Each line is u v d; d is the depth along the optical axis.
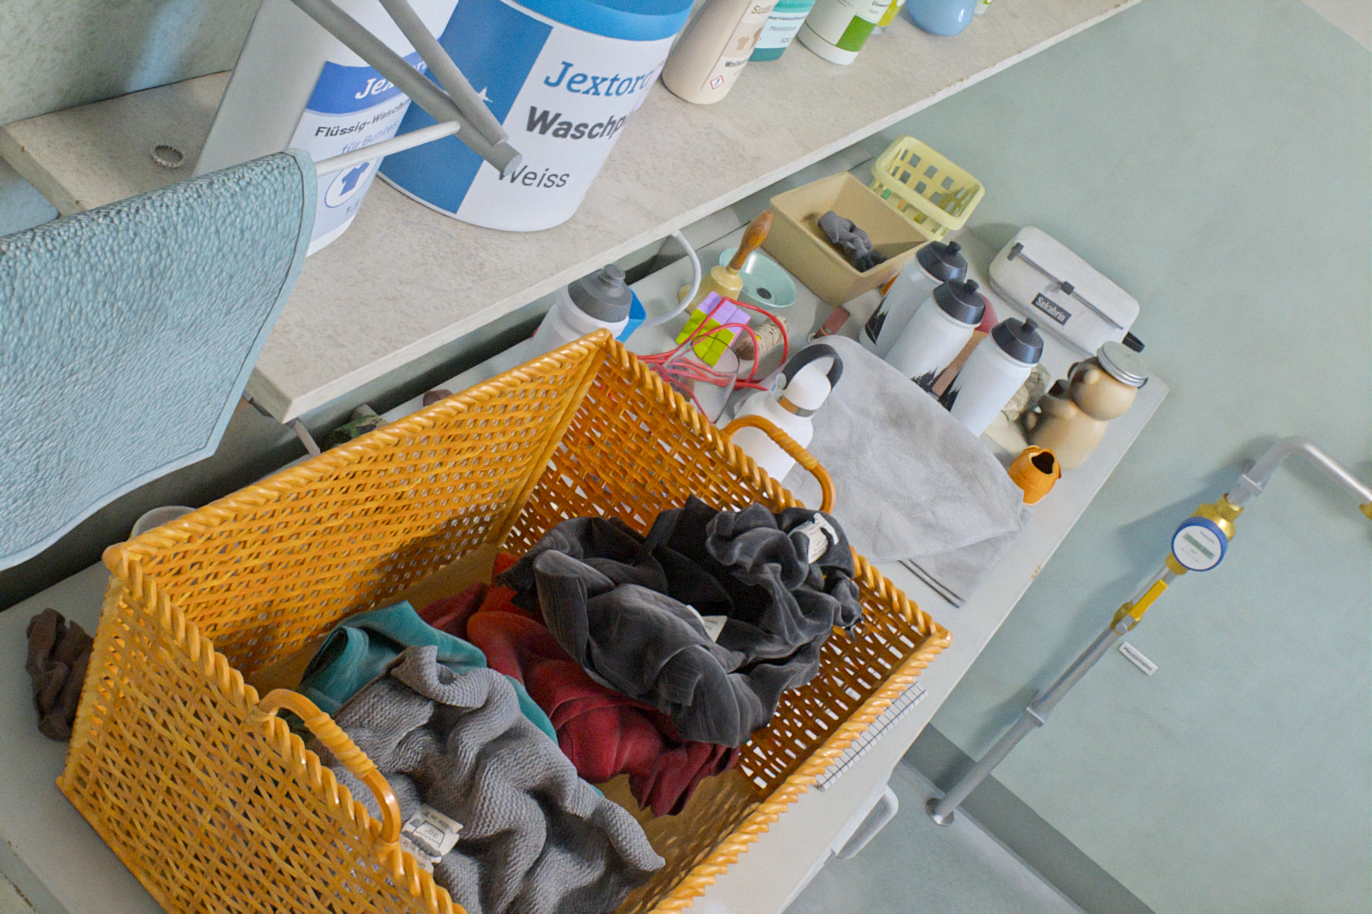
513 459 1.468
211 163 0.902
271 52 0.857
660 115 1.319
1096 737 2.741
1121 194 2.488
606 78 1.023
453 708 1.085
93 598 1.308
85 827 1.141
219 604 1.178
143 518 1.255
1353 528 2.418
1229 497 2.450
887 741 1.593
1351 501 2.410
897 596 1.341
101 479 0.611
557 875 1.035
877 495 1.891
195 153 0.997
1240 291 2.426
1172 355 2.508
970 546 1.907
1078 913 2.825
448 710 1.090
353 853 0.960
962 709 2.868
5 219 1.000
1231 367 2.462
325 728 0.932
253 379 0.873
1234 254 2.417
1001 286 2.475
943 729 2.899
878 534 1.839
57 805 1.145
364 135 0.911
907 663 1.279
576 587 1.234
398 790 1.054
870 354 2.058
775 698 1.239
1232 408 2.477
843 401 1.991
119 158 0.958
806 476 1.868
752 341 2.015
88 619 1.289
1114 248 2.516
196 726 1.024
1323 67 2.278
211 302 0.589
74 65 0.954
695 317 1.965
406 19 0.703
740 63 1.358
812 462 1.364
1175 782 2.681
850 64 1.593
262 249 0.599
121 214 0.537
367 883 1.018
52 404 0.542
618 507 1.479
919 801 2.885
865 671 1.370
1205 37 2.359
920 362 2.064
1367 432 2.372
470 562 1.521
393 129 0.952
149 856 1.111
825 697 1.395
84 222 0.524
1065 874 2.839
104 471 0.609
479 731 1.065
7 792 1.134
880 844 2.759
